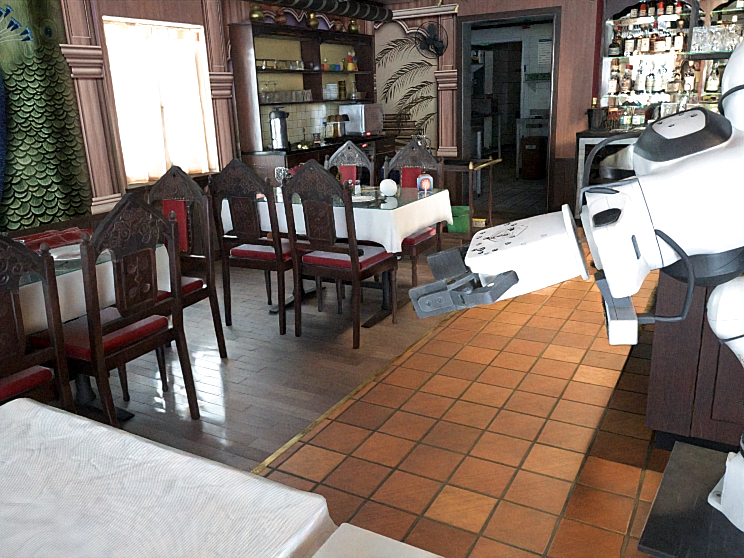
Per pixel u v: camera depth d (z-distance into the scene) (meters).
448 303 0.596
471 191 4.683
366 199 3.619
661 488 1.069
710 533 0.958
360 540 0.862
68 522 0.923
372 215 3.380
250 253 3.736
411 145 4.200
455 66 6.937
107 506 0.956
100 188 4.365
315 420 2.691
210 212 3.163
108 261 2.478
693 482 1.081
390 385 2.989
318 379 3.082
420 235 3.973
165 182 3.243
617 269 0.512
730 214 0.515
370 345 3.474
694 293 2.136
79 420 1.207
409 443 2.488
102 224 2.194
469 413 2.702
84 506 0.958
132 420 2.756
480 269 0.583
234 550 0.852
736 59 0.726
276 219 3.497
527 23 9.364
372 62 6.827
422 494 2.170
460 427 2.592
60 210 4.122
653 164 0.586
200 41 5.076
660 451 2.369
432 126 7.259
